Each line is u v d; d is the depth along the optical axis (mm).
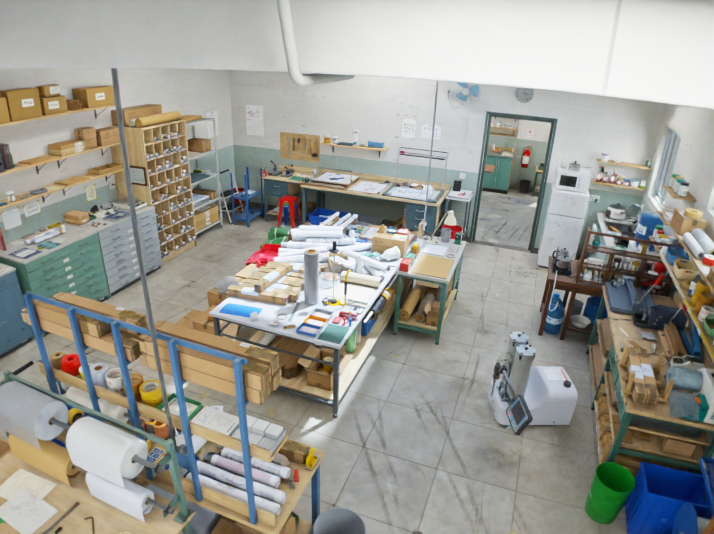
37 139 5126
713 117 4179
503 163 10193
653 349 3690
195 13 842
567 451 3748
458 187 7338
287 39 743
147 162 6214
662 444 3183
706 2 565
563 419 3966
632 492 3151
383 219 7672
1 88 4606
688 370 3105
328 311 4151
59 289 5036
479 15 679
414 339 5204
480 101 6919
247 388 1929
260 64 835
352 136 7858
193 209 7086
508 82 701
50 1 949
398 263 5156
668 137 5885
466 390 4444
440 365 4790
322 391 4143
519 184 10801
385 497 3342
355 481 3467
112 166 6060
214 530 2615
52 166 5379
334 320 4043
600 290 4849
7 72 4627
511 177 10808
